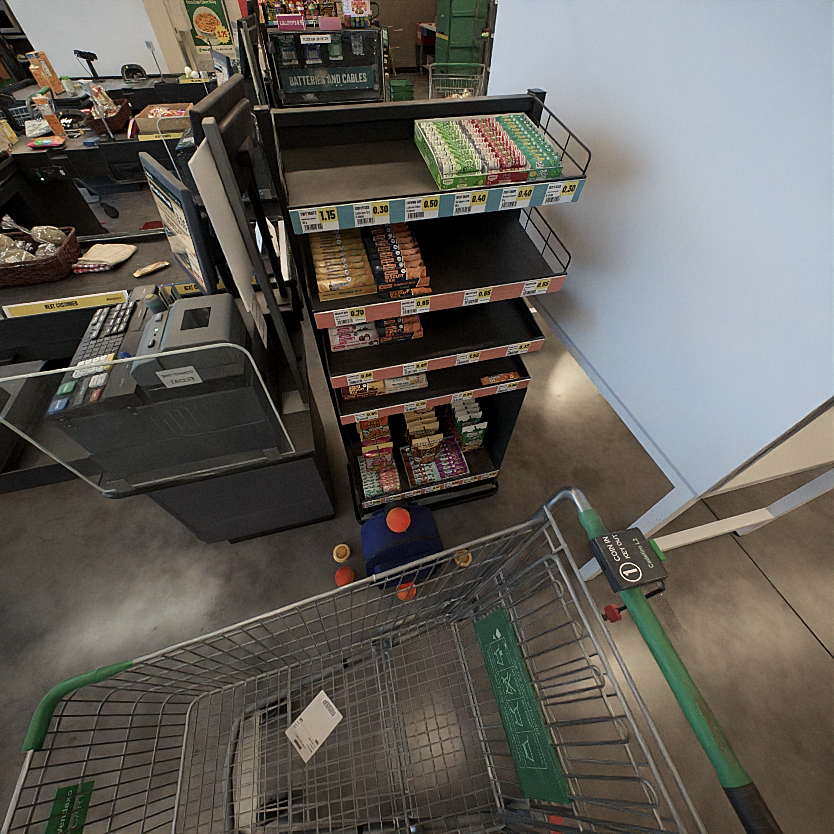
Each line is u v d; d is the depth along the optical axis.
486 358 1.036
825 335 0.581
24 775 0.548
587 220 1.047
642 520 1.086
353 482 1.609
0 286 1.349
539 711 0.675
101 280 1.389
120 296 1.260
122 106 2.667
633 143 0.853
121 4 3.797
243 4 5.658
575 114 1.013
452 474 1.592
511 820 0.732
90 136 2.602
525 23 1.145
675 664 0.486
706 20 0.659
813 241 0.574
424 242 0.972
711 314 0.752
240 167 0.908
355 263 0.859
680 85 0.725
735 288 0.698
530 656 0.700
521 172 0.780
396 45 8.558
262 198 2.343
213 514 1.355
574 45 0.969
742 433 0.737
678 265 0.802
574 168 1.057
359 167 0.804
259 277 0.867
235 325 0.903
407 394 1.143
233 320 0.894
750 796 0.407
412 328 1.034
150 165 0.917
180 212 0.868
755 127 0.618
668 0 0.716
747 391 0.712
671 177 0.779
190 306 0.888
